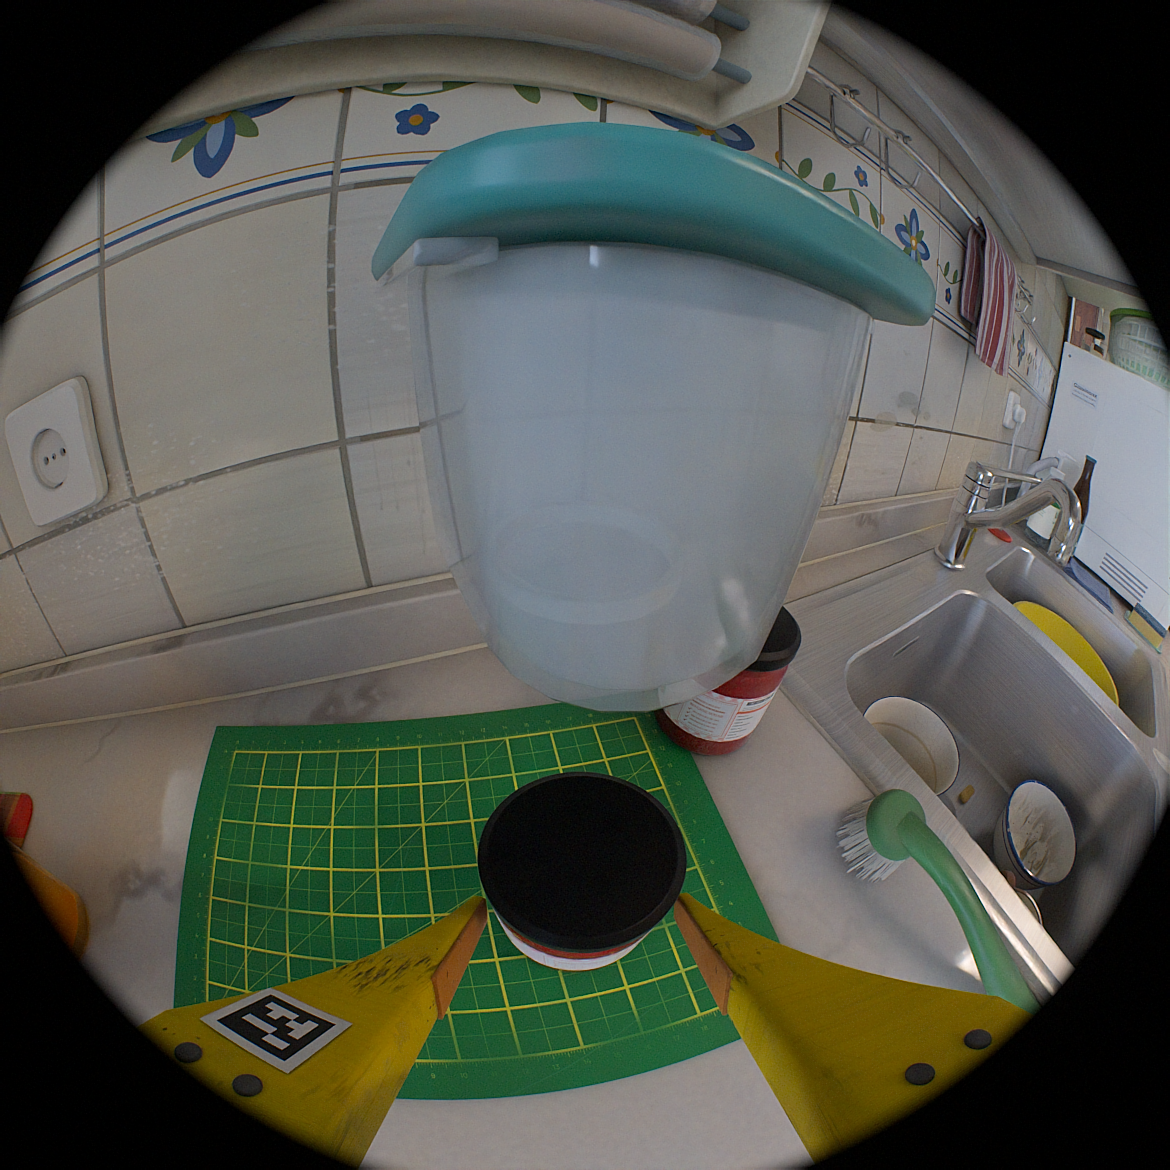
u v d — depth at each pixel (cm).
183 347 15.1
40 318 7.8
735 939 8.5
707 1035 11.1
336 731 24.0
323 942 13.4
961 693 43.1
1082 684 25.8
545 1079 9.5
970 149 18.3
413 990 6.0
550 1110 8.2
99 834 12.6
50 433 11.3
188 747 20.7
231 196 11.6
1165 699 19.7
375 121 12.5
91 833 12.3
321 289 17.5
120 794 15.7
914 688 47.8
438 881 17.4
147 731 20.5
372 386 21.8
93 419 13.4
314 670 27.2
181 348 15.0
